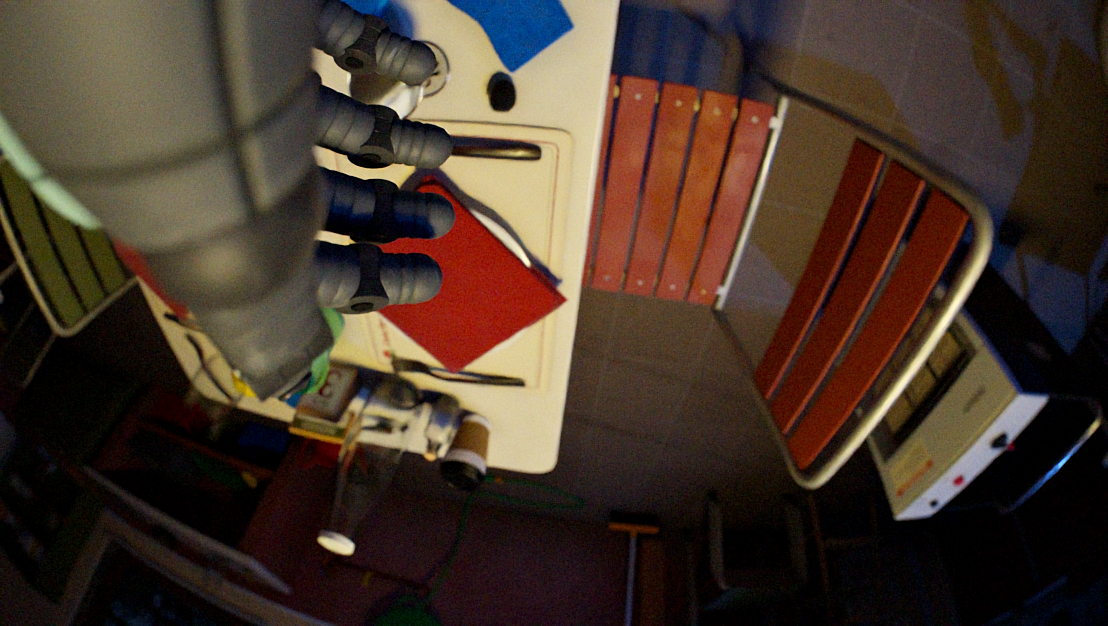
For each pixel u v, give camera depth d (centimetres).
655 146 65.9
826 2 76.7
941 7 67.7
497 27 30.3
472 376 59.7
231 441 251.1
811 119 96.7
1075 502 128.5
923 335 36.1
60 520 147.9
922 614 204.7
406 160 11.7
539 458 71.7
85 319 65.1
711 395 164.7
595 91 35.5
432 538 227.6
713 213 72.0
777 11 81.2
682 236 75.5
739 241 76.4
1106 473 109.6
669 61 93.8
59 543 134.6
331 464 199.1
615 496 220.8
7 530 126.0
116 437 184.2
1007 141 83.7
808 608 188.8
